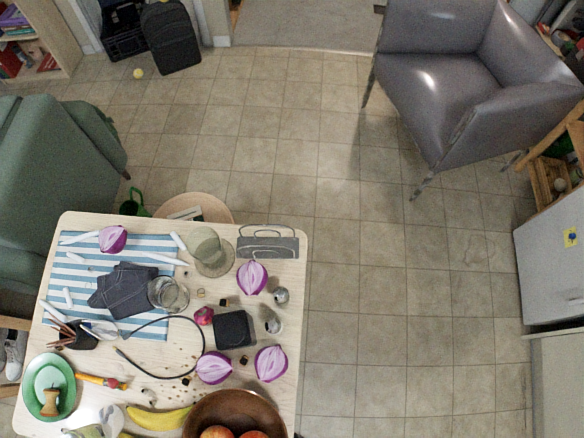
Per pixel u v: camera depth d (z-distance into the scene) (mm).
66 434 500
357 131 1814
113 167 1440
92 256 756
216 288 737
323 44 2099
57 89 1965
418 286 1486
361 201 1648
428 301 1459
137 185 1667
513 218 1627
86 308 707
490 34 1326
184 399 642
